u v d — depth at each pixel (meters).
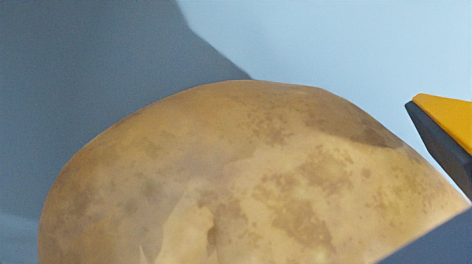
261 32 0.128
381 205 0.087
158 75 0.123
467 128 0.077
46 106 0.117
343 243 0.082
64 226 0.085
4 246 0.119
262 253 0.079
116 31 0.119
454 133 0.078
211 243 0.080
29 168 0.118
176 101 0.091
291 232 0.080
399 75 0.141
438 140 0.082
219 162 0.081
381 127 0.104
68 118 0.119
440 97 0.094
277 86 0.097
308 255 0.080
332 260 0.080
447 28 0.143
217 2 0.124
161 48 0.122
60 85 0.118
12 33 0.114
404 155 0.099
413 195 0.092
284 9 0.129
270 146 0.084
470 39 0.146
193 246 0.079
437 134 0.084
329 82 0.135
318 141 0.087
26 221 0.120
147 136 0.085
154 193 0.080
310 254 0.080
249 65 0.129
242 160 0.082
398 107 0.142
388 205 0.088
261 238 0.079
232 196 0.079
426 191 0.095
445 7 0.142
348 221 0.083
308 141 0.086
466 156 0.074
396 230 0.086
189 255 0.078
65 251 0.085
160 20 0.121
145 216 0.078
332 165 0.086
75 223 0.084
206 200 0.079
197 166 0.081
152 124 0.087
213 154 0.082
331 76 0.135
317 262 0.080
